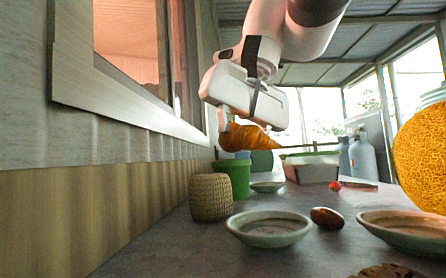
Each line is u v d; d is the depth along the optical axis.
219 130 0.372
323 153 0.601
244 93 0.381
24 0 0.183
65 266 0.165
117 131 0.318
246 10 2.463
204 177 0.330
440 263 0.169
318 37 0.372
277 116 0.415
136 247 0.247
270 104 0.409
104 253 0.212
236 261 0.197
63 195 0.169
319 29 0.353
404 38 2.790
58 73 0.205
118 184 0.245
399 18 2.377
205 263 0.197
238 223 0.261
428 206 0.223
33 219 0.143
